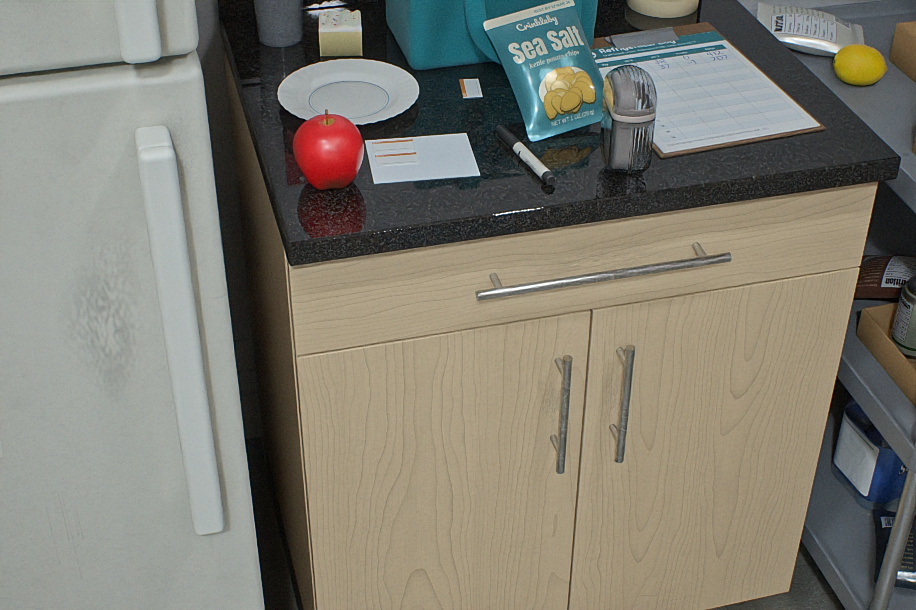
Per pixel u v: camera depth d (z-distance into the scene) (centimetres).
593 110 169.8
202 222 124.8
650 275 170.1
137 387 133.5
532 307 168.1
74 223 121.3
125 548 145.3
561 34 169.4
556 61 168.2
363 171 161.7
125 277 126.0
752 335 180.8
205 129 119.9
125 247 124.1
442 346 167.9
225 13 195.3
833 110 174.8
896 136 185.8
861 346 203.6
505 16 170.8
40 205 119.4
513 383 174.5
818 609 226.2
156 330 130.3
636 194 158.2
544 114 167.6
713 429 189.3
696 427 188.2
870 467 218.5
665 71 181.6
